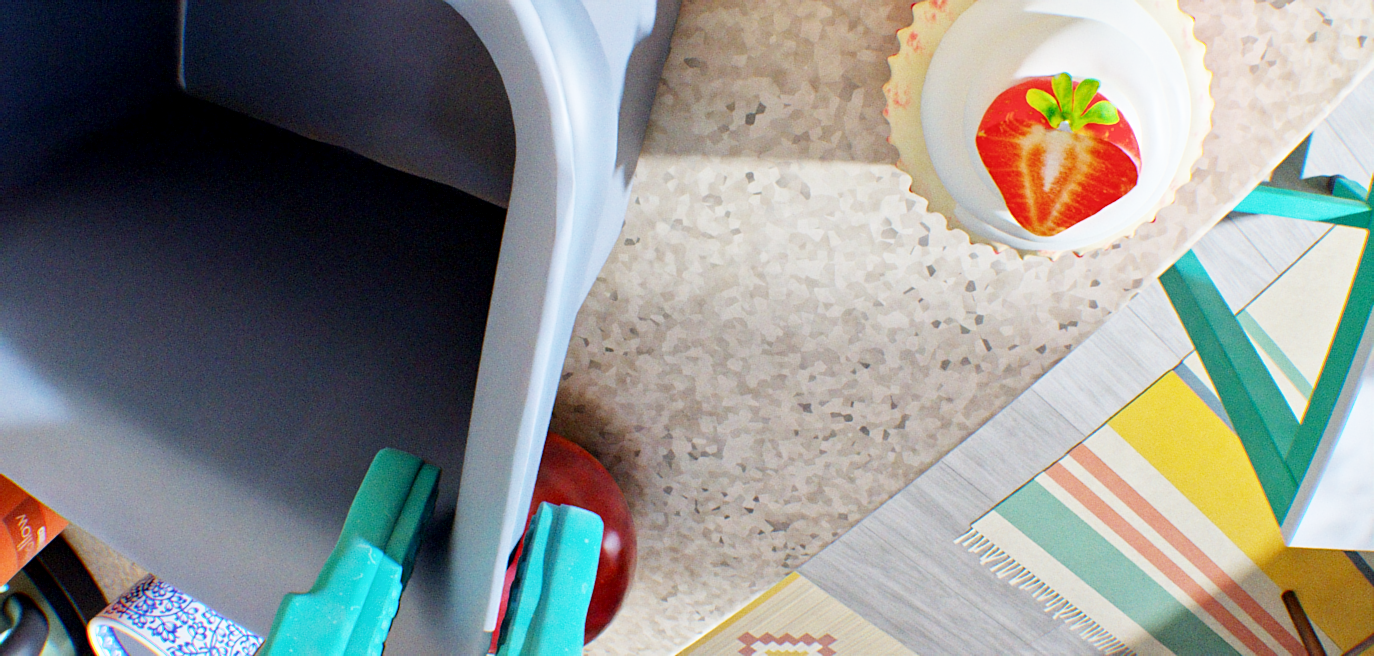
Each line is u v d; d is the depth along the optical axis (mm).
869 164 215
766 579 290
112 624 317
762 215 228
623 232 241
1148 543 1275
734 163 223
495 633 232
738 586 295
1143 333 1121
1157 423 1174
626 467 281
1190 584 1293
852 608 1490
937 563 1396
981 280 222
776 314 241
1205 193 195
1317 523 398
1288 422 467
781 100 212
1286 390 1096
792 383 250
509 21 74
